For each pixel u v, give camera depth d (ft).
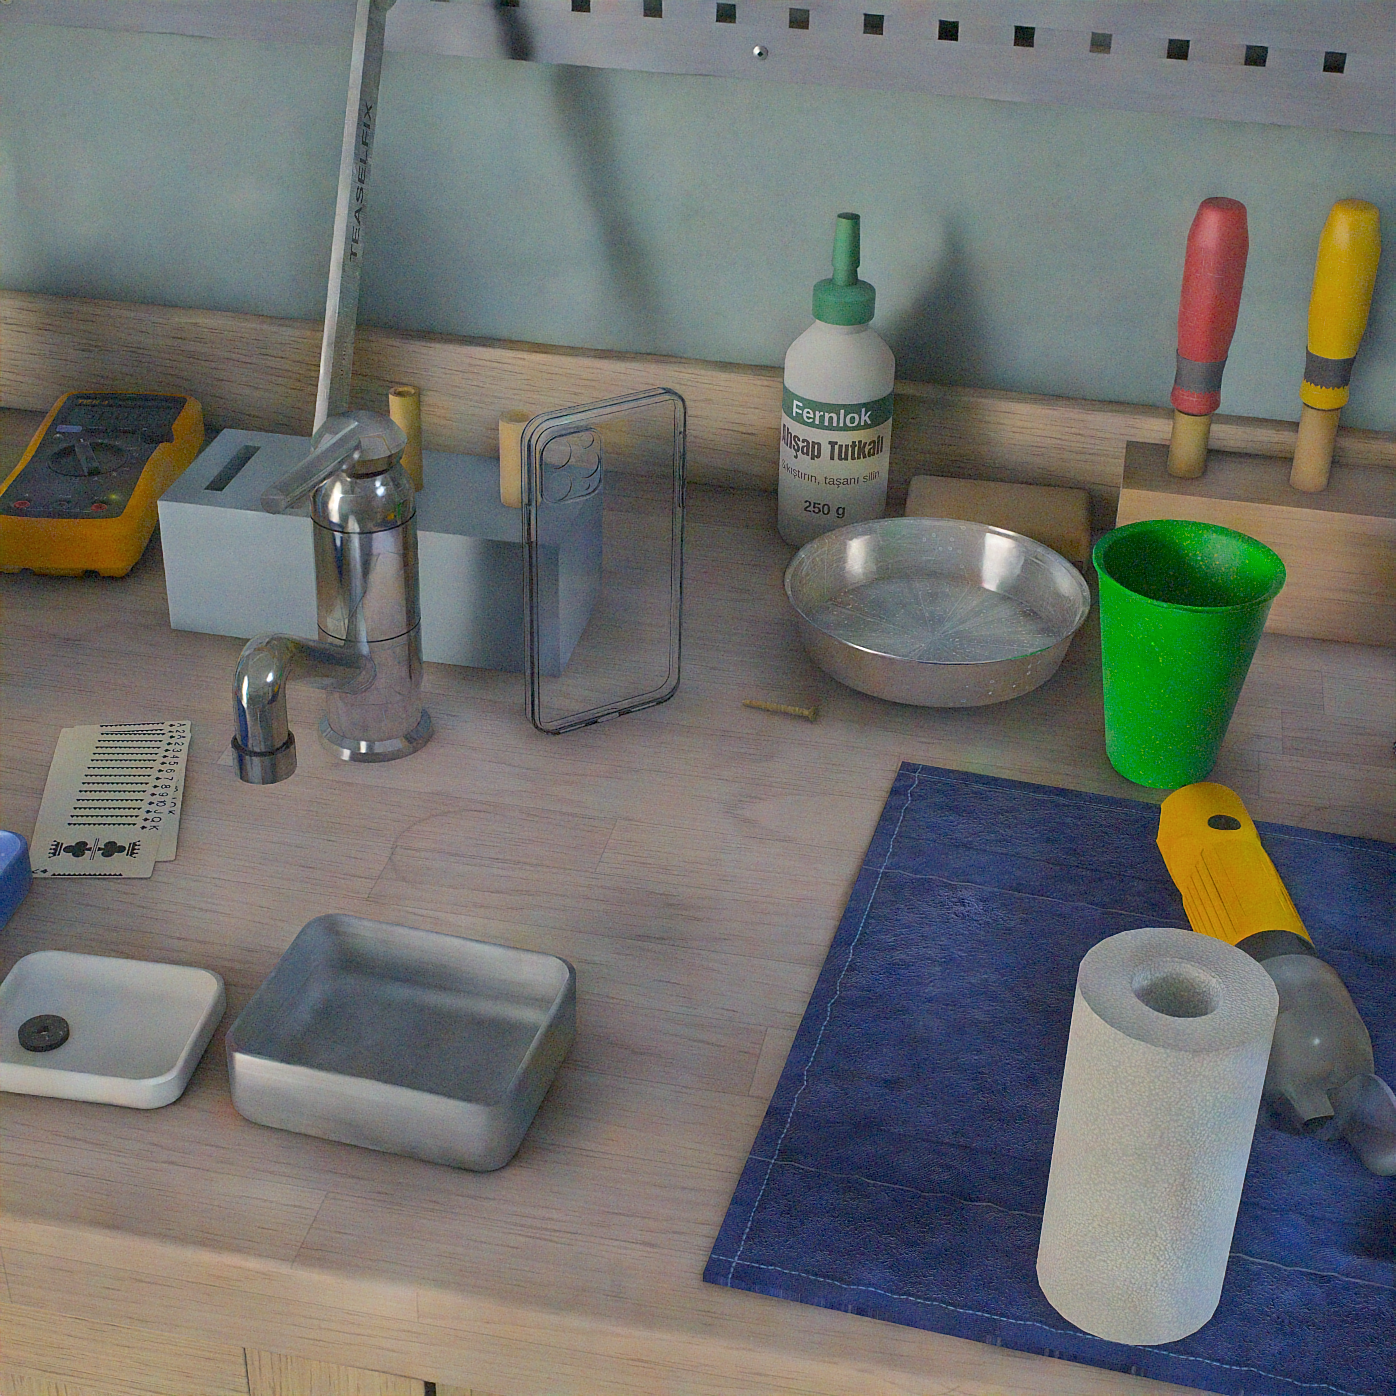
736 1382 2.458
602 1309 2.474
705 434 4.194
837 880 3.174
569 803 3.324
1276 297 3.905
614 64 3.861
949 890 3.134
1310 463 3.719
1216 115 3.699
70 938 3.017
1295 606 3.779
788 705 3.575
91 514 3.823
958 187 3.922
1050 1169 2.444
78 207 4.285
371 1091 2.619
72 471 3.984
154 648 3.681
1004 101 3.830
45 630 3.723
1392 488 3.763
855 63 3.777
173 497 3.624
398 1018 2.877
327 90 4.066
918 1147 2.689
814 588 3.763
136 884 3.125
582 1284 2.505
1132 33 3.660
